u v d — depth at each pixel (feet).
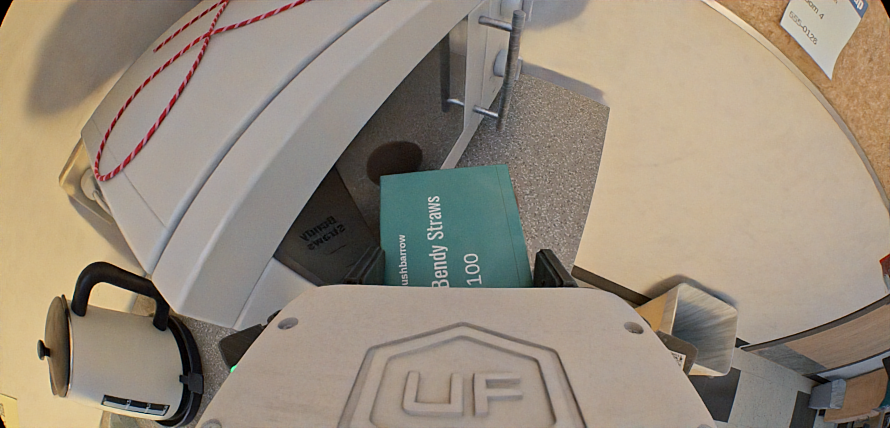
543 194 1.348
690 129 1.524
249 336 0.286
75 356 0.362
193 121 0.411
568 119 1.548
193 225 0.328
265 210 0.402
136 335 0.716
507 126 1.519
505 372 0.165
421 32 0.588
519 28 0.810
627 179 2.226
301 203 0.480
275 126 0.395
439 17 0.623
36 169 0.363
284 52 0.474
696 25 0.984
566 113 1.568
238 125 0.397
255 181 0.363
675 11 1.001
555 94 1.634
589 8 1.277
